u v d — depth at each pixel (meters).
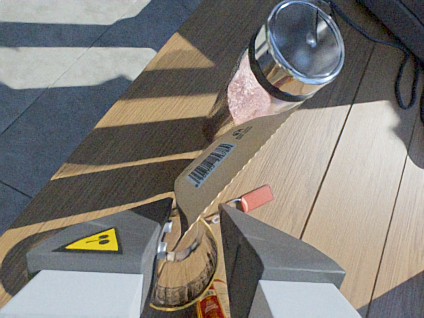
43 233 0.180
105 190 0.200
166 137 0.227
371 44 0.364
